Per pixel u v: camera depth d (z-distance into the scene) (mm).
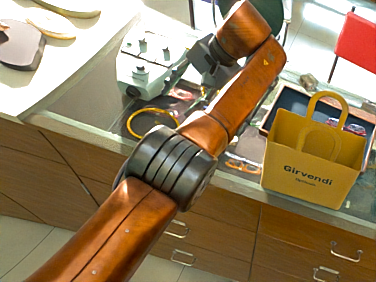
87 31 980
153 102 1182
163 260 1612
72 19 984
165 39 1043
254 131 1245
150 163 452
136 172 451
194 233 1208
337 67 2632
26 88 851
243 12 616
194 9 2490
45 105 861
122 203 416
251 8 628
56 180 1084
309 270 1273
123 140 865
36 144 923
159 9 2386
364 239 946
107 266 387
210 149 526
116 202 415
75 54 934
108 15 1030
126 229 406
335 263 1165
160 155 450
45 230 1538
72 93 919
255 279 1502
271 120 1009
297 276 1355
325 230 980
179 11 2435
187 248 1353
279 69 676
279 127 849
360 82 2624
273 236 1089
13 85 846
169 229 1227
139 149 443
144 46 935
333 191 858
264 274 1420
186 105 1215
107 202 415
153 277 1565
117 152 845
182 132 512
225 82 722
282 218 975
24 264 1463
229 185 889
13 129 886
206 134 525
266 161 802
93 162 938
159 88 916
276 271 1358
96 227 394
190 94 1218
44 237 1524
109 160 910
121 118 1091
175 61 942
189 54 693
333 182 825
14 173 1100
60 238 1536
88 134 847
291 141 883
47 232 1536
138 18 1085
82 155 919
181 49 968
